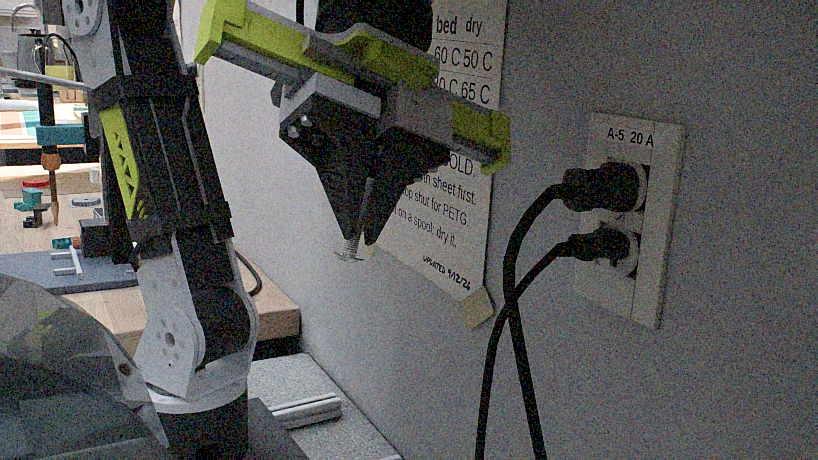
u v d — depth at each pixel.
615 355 0.452
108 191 1.034
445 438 0.652
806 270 0.337
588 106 0.454
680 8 0.386
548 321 0.508
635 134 0.415
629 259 0.425
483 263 0.569
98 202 1.449
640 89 0.416
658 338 0.420
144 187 0.544
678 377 0.409
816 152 0.328
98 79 0.571
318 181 0.872
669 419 0.418
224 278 0.598
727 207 0.371
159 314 0.576
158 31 0.592
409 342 0.698
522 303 0.532
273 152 1.015
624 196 0.411
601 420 0.468
